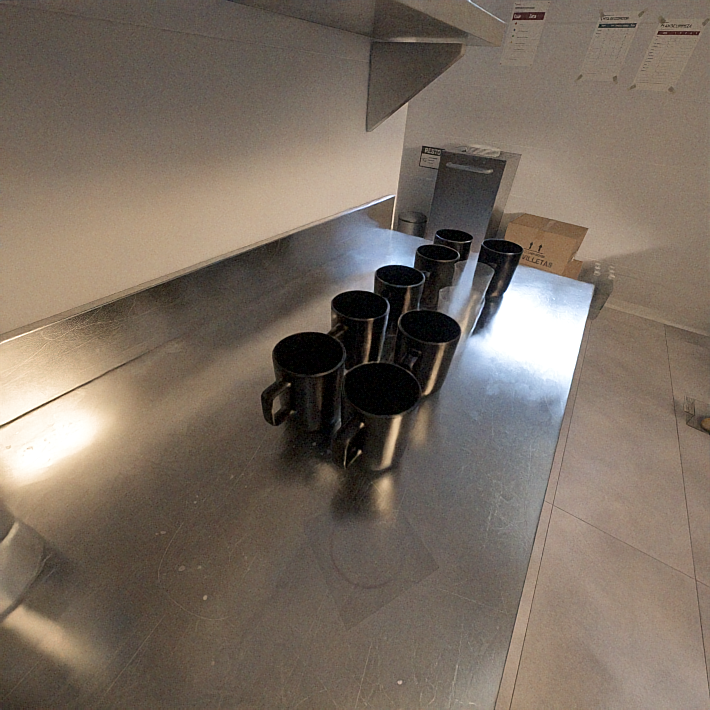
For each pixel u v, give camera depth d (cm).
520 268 89.4
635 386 190.9
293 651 26.9
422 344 43.2
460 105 252.3
